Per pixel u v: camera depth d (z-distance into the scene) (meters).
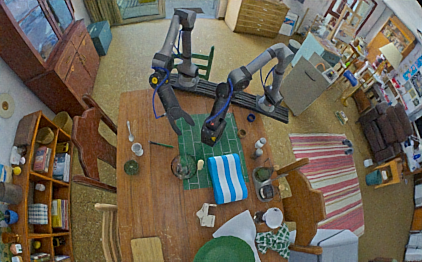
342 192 1.498
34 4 0.664
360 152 1.667
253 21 2.004
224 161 0.749
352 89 2.106
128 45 2.170
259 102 0.887
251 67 0.509
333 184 1.532
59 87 1.200
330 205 1.459
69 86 1.266
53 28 0.910
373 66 1.554
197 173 0.811
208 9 2.630
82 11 1.750
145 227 0.739
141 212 0.759
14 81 0.876
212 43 2.176
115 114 1.775
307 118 1.796
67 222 1.355
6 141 0.873
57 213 1.243
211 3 2.771
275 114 0.889
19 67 0.818
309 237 0.572
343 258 0.622
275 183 0.797
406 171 0.999
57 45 1.045
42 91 1.169
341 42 1.347
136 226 0.740
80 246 1.365
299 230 0.644
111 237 0.778
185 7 2.644
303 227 0.620
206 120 0.678
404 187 1.452
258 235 0.703
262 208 0.761
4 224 0.760
